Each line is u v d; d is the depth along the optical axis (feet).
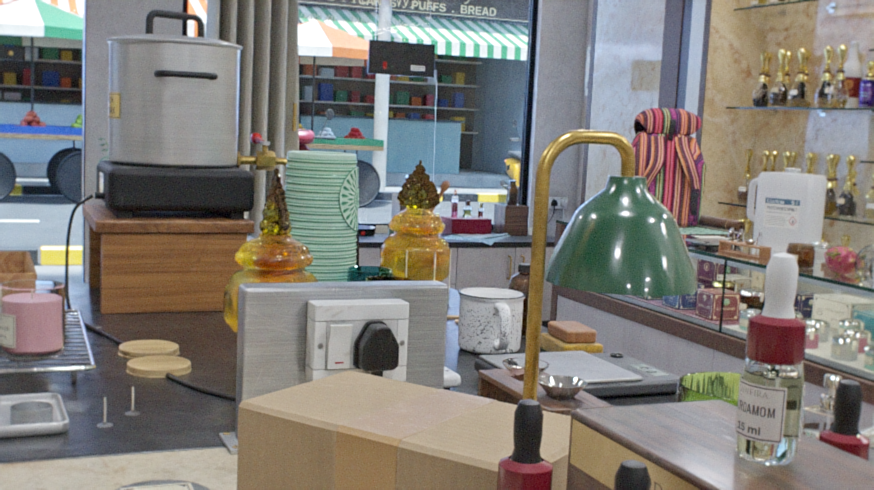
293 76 17.765
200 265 5.244
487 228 20.687
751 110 16.896
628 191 2.562
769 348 1.433
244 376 3.130
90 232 5.752
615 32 18.905
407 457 1.900
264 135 17.223
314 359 3.075
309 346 3.117
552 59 21.698
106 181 5.164
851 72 14.550
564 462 1.907
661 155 12.574
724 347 10.170
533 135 21.806
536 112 21.722
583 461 1.647
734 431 1.606
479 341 4.577
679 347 10.871
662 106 17.562
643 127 12.985
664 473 1.446
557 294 13.212
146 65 5.149
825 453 1.516
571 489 1.686
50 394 3.529
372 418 2.041
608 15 19.120
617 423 1.620
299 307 3.163
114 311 5.117
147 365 3.992
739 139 16.883
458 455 1.849
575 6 21.735
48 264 26.095
